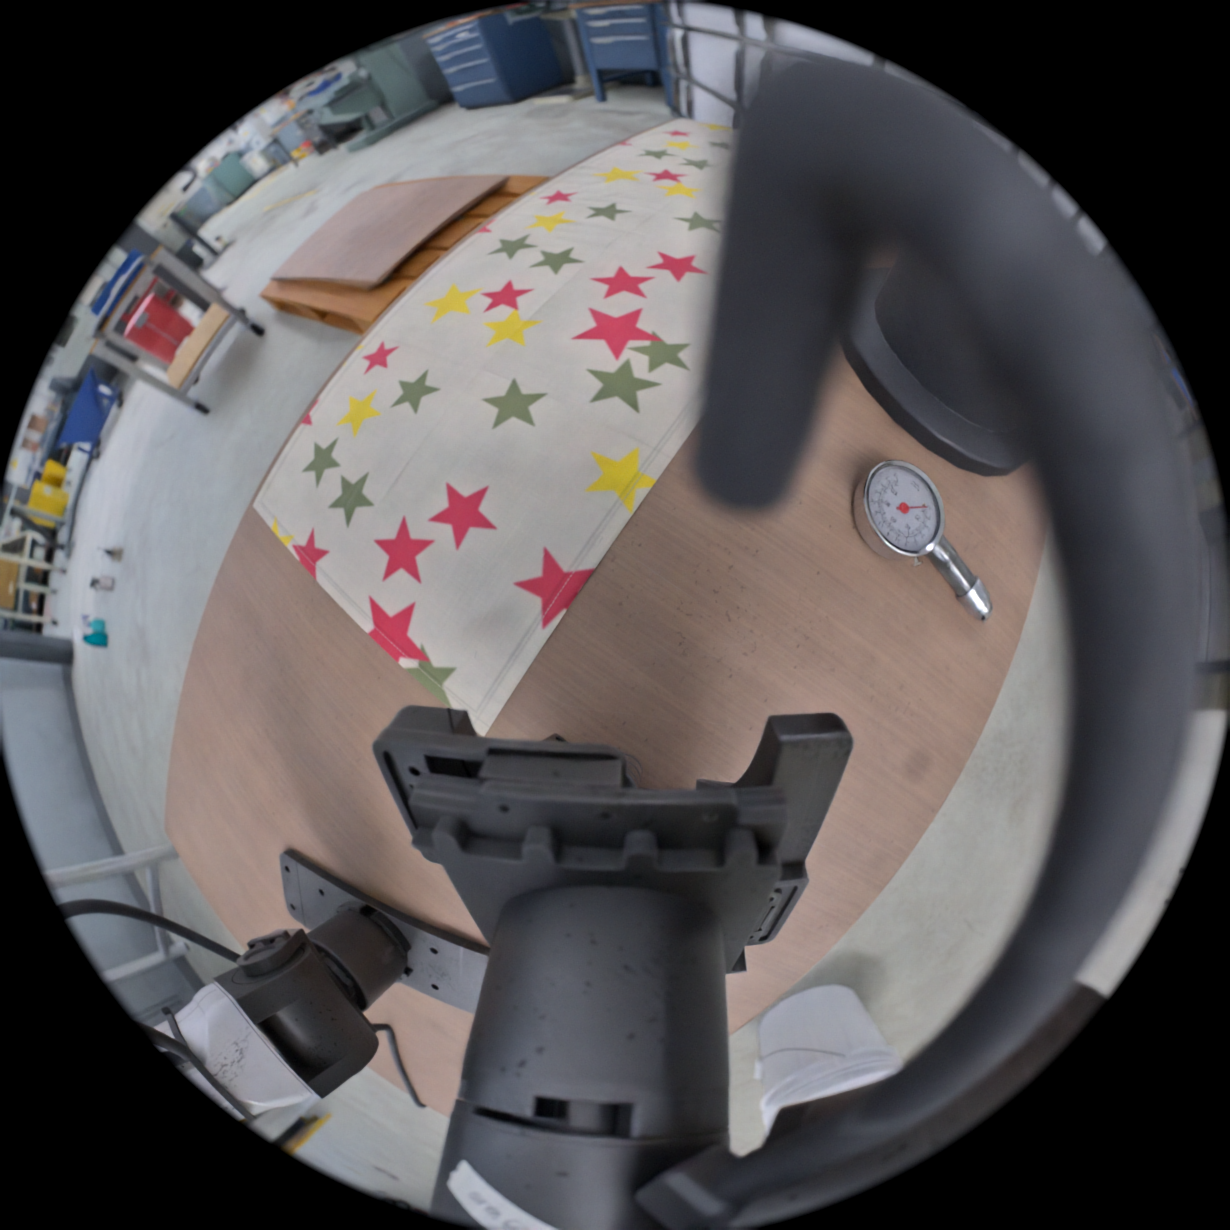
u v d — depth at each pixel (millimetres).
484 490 243
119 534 1292
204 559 1053
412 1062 209
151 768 1049
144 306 852
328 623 251
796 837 104
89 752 1266
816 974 690
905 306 164
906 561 208
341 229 935
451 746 89
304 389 1051
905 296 160
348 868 233
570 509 234
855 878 193
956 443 191
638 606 225
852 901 191
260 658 259
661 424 233
